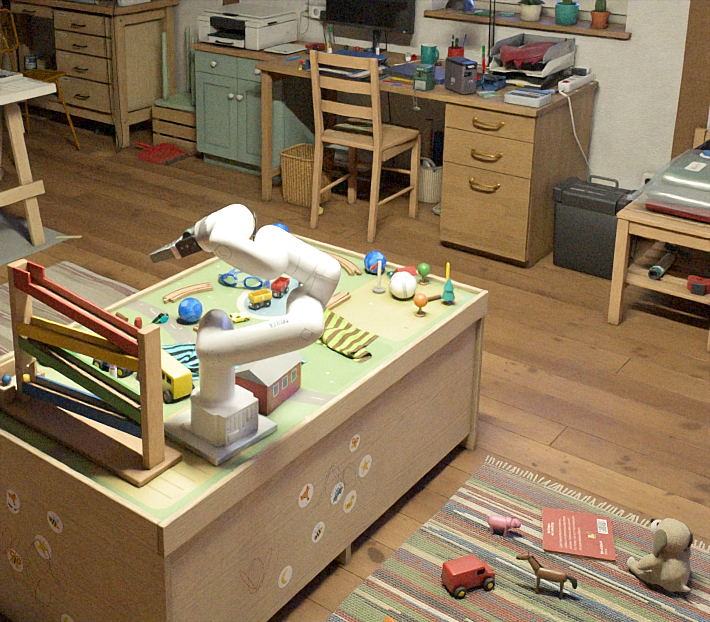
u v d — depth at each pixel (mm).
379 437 2598
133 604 2055
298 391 2427
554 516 2741
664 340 3743
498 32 4938
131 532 1996
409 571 2553
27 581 2312
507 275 4313
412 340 2674
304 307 2081
